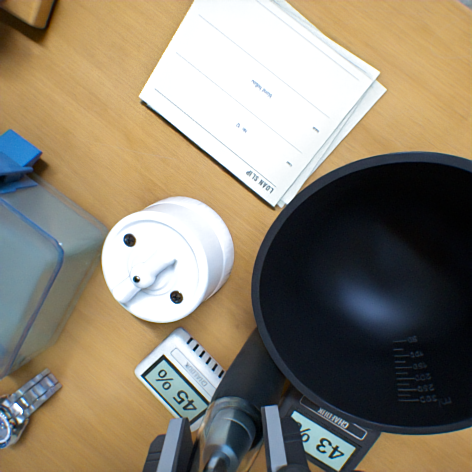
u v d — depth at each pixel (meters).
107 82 0.266
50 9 0.258
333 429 0.260
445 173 0.170
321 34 0.224
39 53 0.273
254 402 0.179
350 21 0.223
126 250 0.242
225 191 0.262
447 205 0.206
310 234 0.220
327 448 0.264
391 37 0.219
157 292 0.241
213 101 0.245
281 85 0.233
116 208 0.284
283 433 0.159
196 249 0.228
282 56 0.230
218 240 0.252
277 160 0.243
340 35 0.225
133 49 0.257
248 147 0.246
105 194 0.284
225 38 0.235
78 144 0.281
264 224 0.260
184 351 0.276
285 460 0.139
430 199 0.210
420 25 0.215
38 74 0.277
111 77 0.264
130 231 0.239
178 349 0.276
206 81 0.244
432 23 0.213
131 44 0.256
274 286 0.202
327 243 0.234
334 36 0.226
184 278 0.237
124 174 0.277
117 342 0.309
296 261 0.218
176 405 0.286
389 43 0.220
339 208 0.220
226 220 0.266
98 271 0.300
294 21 0.224
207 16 0.235
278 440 0.149
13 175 0.260
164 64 0.248
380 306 0.240
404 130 0.228
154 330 0.299
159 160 0.269
